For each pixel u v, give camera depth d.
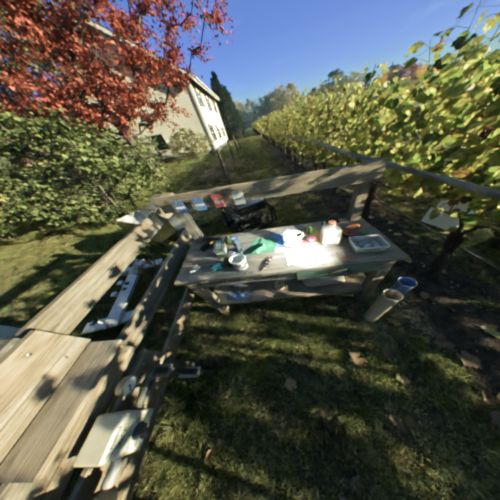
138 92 6.853
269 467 0.856
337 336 1.299
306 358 1.217
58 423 0.433
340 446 0.879
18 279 2.726
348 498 0.758
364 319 1.376
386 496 0.747
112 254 0.864
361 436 0.891
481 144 0.978
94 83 5.898
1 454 0.393
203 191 0.997
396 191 1.686
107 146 2.760
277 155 7.909
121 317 1.605
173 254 1.365
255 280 1.097
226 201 1.060
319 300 1.567
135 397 0.720
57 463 0.471
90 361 0.550
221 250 1.110
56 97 5.694
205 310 1.689
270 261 1.057
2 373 0.419
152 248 2.863
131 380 0.627
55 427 0.427
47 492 0.443
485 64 0.992
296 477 0.824
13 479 0.366
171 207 1.076
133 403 0.707
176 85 8.060
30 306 2.166
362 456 0.840
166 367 0.800
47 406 0.467
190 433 0.997
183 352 1.385
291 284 1.456
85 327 1.600
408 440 0.859
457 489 0.735
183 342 1.458
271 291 1.430
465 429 0.859
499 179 0.920
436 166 1.189
